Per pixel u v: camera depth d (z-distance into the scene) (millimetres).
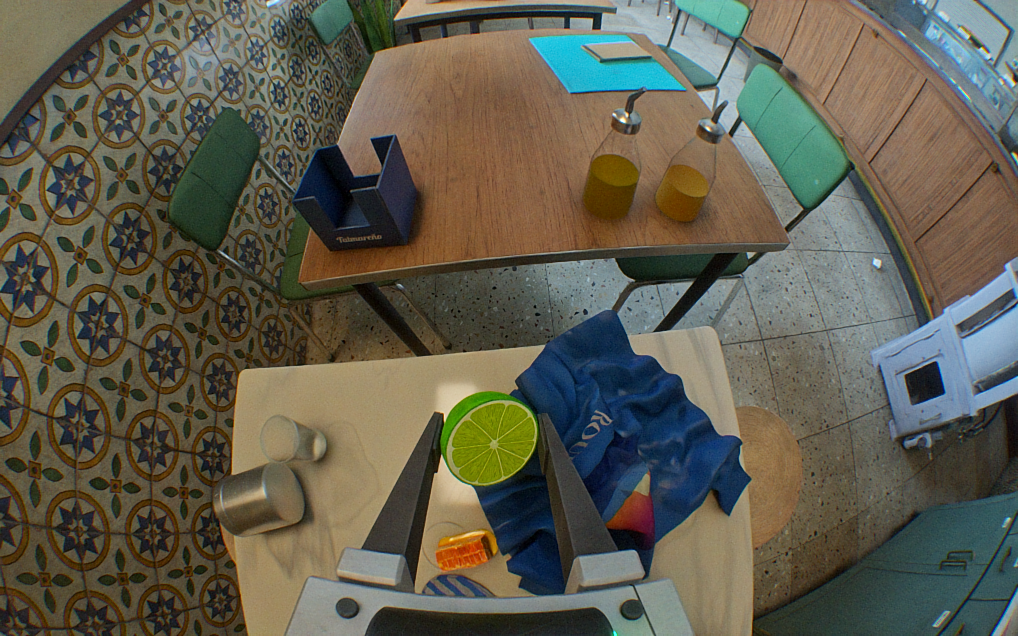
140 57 332
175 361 579
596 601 70
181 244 605
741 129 1572
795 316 1112
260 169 907
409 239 426
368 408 350
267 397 360
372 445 335
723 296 1168
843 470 847
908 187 945
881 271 1159
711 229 408
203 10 459
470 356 367
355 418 347
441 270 421
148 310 504
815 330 1080
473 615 61
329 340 1198
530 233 417
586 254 411
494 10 795
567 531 107
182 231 478
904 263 1096
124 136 371
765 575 756
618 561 88
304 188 353
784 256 1222
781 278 1181
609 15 2297
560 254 408
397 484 125
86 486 264
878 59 801
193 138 592
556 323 1170
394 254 419
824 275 1173
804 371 1023
